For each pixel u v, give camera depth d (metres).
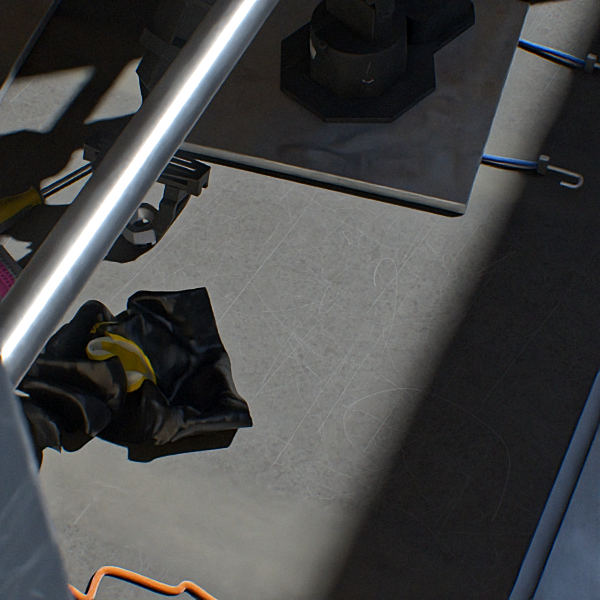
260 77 1.929
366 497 1.566
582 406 1.639
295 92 1.899
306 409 1.635
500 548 1.528
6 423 0.200
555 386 1.650
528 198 1.821
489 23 1.988
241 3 1.063
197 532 1.543
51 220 1.807
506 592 1.497
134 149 0.975
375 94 1.890
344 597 1.496
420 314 1.714
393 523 1.547
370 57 1.841
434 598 1.494
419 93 1.895
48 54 1.987
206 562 1.521
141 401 1.603
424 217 1.804
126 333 1.613
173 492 1.572
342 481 1.578
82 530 1.545
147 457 1.599
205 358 1.676
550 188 1.831
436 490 1.570
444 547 1.529
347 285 1.741
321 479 1.580
